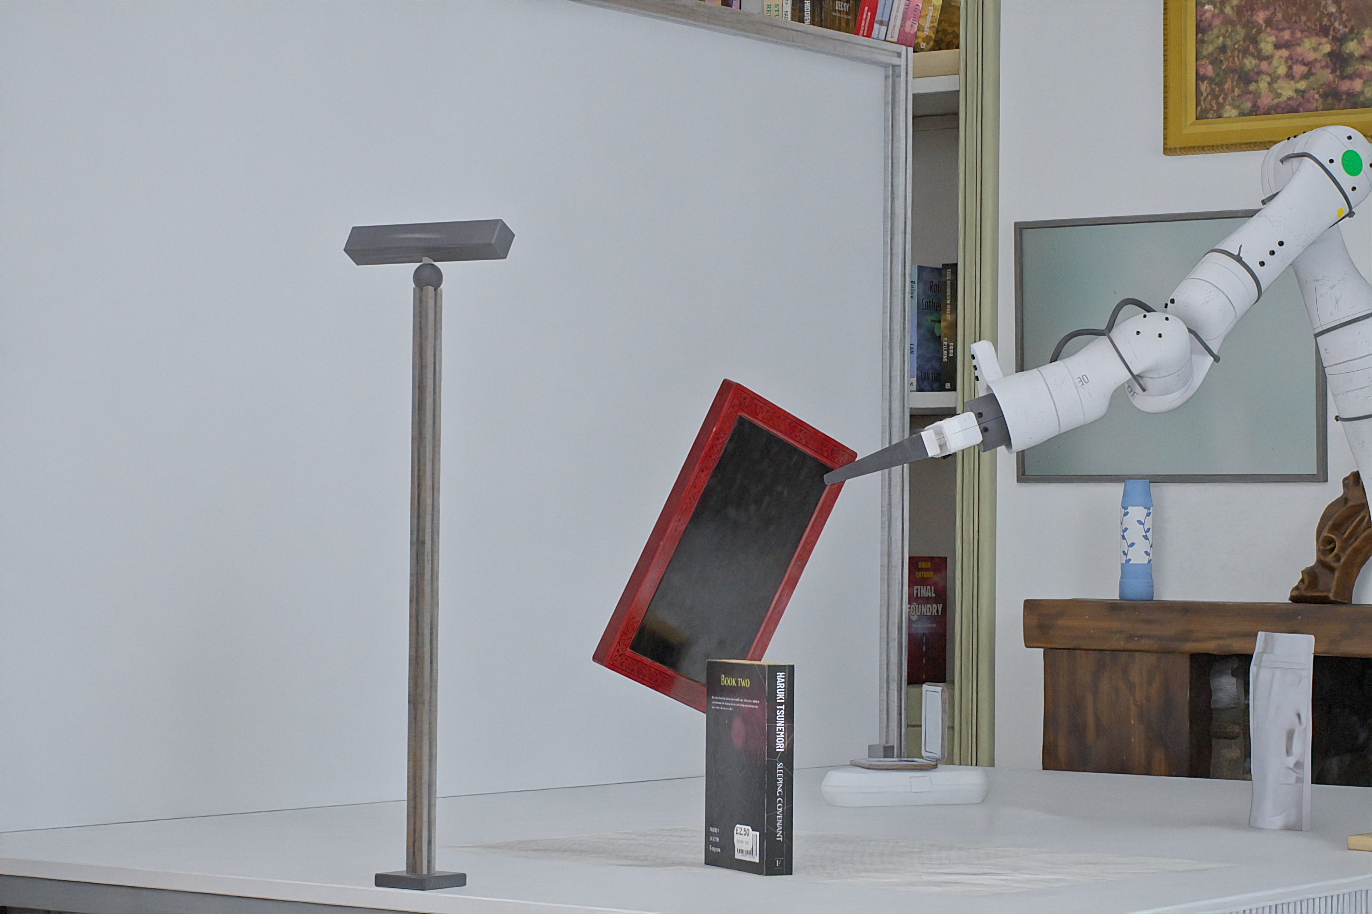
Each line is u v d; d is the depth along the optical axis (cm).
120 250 387.7
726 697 340.4
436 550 320.4
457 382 433.8
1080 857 356.4
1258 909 315.8
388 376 423.5
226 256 401.2
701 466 339.0
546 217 448.1
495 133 440.0
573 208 452.6
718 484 341.4
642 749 463.6
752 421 342.6
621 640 338.1
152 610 391.3
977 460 529.1
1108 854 360.2
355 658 418.4
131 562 388.8
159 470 392.3
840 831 386.1
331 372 415.3
